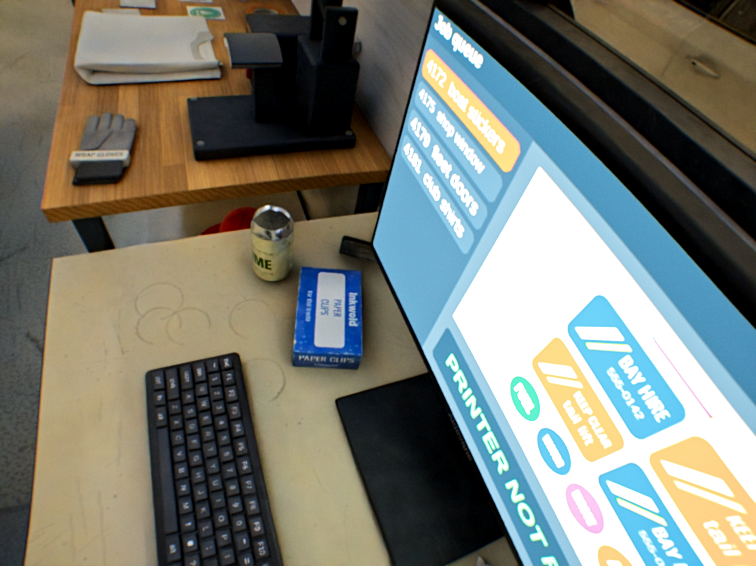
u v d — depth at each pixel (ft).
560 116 0.848
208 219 4.975
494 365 1.260
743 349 0.596
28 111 6.286
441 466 1.850
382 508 1.691
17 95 6.471
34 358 4.028
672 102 1.300
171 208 4.961
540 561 1.197
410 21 2.322
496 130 1.043
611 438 0.876
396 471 1.798
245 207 4.762
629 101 1.296
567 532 1.061
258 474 1.654
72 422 1.660
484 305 1.253
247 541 1.485
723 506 0.663
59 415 1.664
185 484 1.564
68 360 1.811
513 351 1.161
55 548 1.401
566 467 1.029
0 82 6.585
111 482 1.562
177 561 1.421
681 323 0.685
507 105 0.985
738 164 1.105
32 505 1.460
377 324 2.298
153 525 1.508
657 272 0.712
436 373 1.641
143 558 1.438
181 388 1.809
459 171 1.235
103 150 2.331
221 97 2.824
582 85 1.424
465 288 1.333
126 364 1.864
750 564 0.641
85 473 1.560
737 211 1.068
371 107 3.075
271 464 1.749
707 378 0.656
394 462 1.820
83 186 2.206
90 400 1.730
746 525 0.635
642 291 0.749
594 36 1.587
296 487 1.714
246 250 2.417
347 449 1.858
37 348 4.095
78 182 2.187
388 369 2.147
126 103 2.741
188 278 2.220
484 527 1.719
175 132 2.644
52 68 7.130
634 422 0.812
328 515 1.672
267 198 5.391
